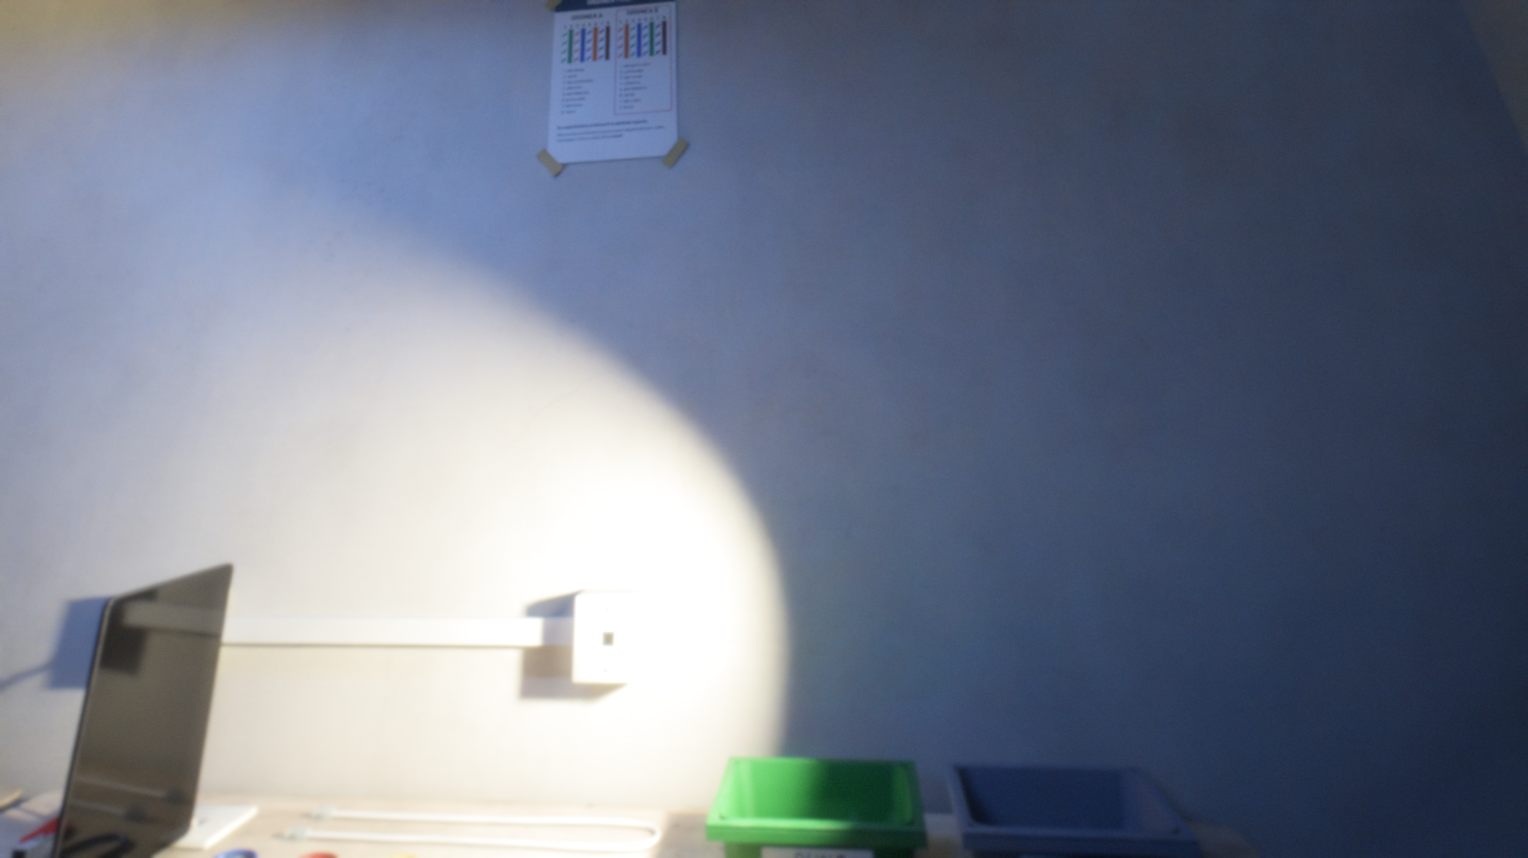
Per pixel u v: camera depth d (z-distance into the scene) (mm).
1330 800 899
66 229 1392
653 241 1249
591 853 866
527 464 1146
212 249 1341
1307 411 1048
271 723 1061
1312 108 1199
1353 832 886
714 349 1174
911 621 1014
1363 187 1146
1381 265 1104
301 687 1073
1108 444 1062
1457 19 1223
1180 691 953
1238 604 978
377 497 1154
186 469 1205
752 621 1036
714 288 1209
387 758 1029
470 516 1129
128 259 1354
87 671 1114
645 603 1028
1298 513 1006
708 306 1200
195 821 945
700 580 1062
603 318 1213
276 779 1036
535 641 1044
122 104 1480
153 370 1272
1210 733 934
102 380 1277
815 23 1361
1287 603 972
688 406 1148
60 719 1095
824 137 1280
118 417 1250
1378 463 1016
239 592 1129
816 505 1078
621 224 1267
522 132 1352
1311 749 918
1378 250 1112
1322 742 919
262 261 1321
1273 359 1076
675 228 1253
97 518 1194
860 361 1142
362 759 1032
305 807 983
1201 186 1176
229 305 1299
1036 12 1317
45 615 1150
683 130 1316
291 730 1055
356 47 1462
